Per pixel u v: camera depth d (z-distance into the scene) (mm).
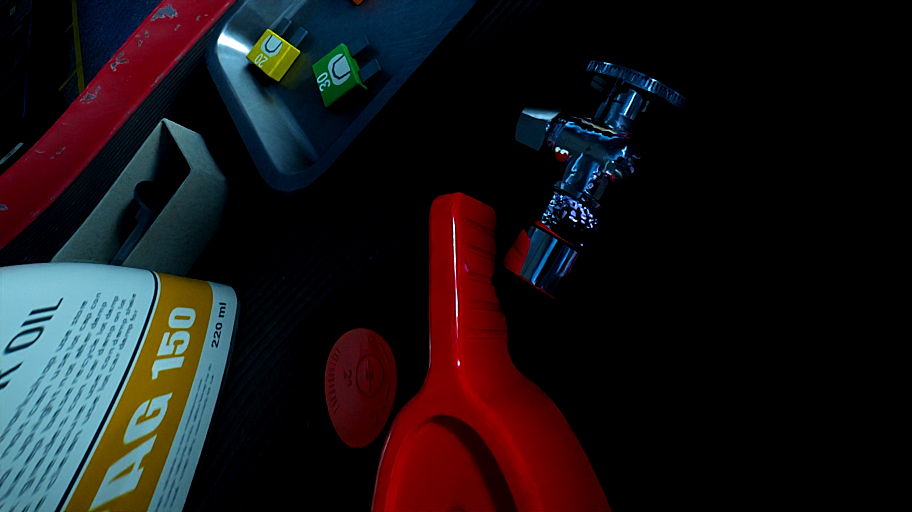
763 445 119
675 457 123
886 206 127
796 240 128
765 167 138
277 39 272
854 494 116
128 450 160
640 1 187
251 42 288
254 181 239
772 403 120
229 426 179
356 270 186
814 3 154
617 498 125
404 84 190
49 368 146
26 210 323
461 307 118
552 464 103
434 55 192
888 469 116
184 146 230
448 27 194
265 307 197
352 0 262
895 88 137
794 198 132
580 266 133
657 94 146
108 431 156
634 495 124
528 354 142
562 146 152
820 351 121
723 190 140
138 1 2502
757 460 119
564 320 142
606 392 130
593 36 190
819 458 118
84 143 325
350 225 199
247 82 259
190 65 326
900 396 118
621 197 154
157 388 166
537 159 175
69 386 149
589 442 128
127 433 159
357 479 150
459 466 102
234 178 238
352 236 196
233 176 240
